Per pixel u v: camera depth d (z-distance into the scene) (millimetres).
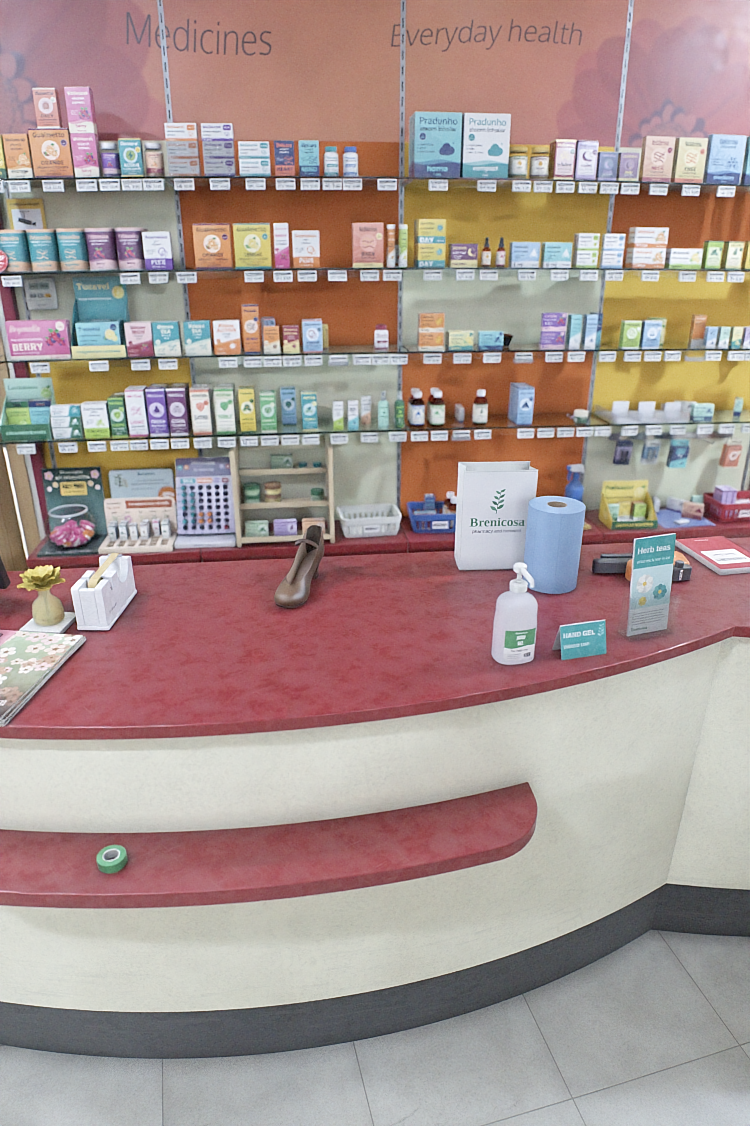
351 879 1281
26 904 1249
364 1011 1688
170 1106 1585
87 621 1537
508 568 1837
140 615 1612
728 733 1705
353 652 1462
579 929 1824
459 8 2536
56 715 1262
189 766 1317
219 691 1333
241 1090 1620
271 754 1326
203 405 2773
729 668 1638
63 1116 1561
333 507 2948
